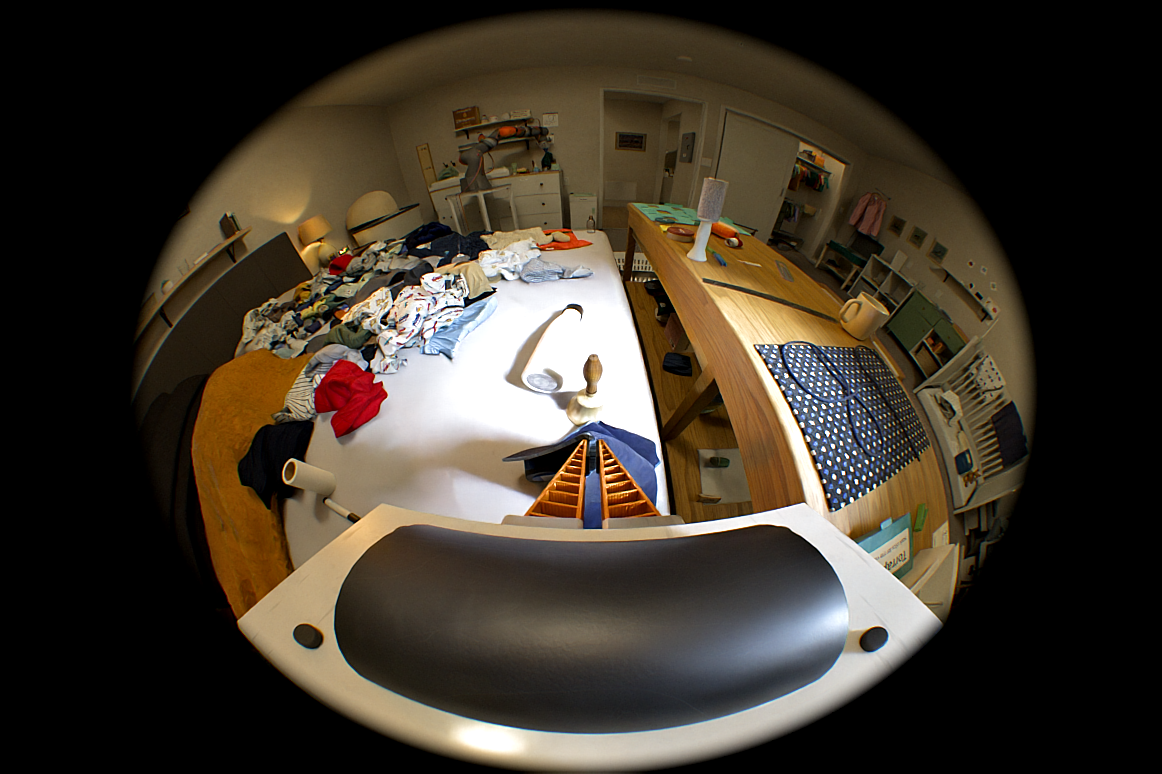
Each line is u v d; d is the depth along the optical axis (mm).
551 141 1535
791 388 262
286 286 841
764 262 523
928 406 907
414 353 532
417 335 535
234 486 188
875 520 146
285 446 313
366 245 1287
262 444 266
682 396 842
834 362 292
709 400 512
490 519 321
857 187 1168
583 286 679
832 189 1530
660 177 3009
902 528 105
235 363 308
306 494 304
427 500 332
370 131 731
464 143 1399
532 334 554
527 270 664
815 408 243
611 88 879
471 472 365
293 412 363
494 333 560
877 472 179
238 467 210
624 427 412
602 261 787
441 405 442
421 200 1978
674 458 709
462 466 371
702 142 1413
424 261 794
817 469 200
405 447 387
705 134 1304
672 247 530
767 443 266
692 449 724
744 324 342
